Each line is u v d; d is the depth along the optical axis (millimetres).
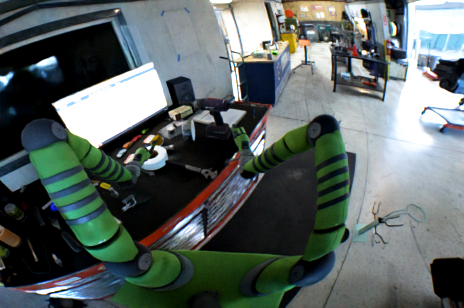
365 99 976
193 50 1985
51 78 4511
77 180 307
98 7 1312
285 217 803
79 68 4875
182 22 1833
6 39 999
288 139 351
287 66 2787
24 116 4267
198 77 2097
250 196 1222
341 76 1707
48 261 393
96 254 245
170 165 794
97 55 4834
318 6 3760
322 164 197
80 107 951
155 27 1643
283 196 1015
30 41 1111
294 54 4327
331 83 2020
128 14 1466
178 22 1799
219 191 778
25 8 1026
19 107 4169
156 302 181
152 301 189
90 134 1005
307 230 504
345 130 1055
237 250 763
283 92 2625
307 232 484
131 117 1137
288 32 4246
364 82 1024
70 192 286
